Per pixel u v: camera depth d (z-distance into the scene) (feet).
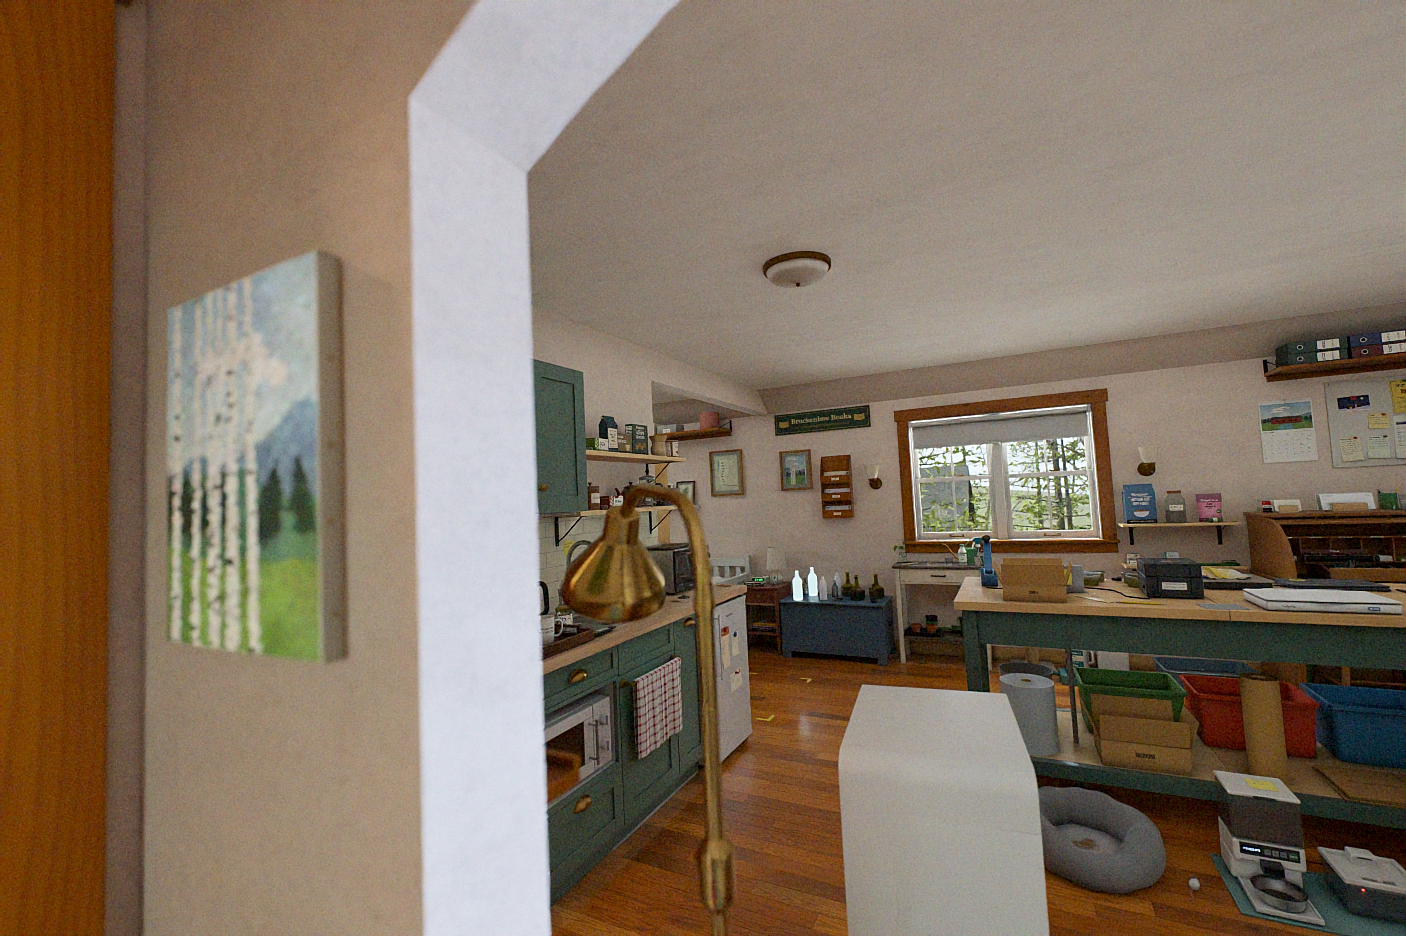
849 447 18.047
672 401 20.013
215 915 1.897
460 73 1.588
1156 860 6.770
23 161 1.962
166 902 2.045
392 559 1.550
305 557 1.602
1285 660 7.438
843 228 7.526
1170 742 8.056
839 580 17.635
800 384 17.974
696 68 4.612
